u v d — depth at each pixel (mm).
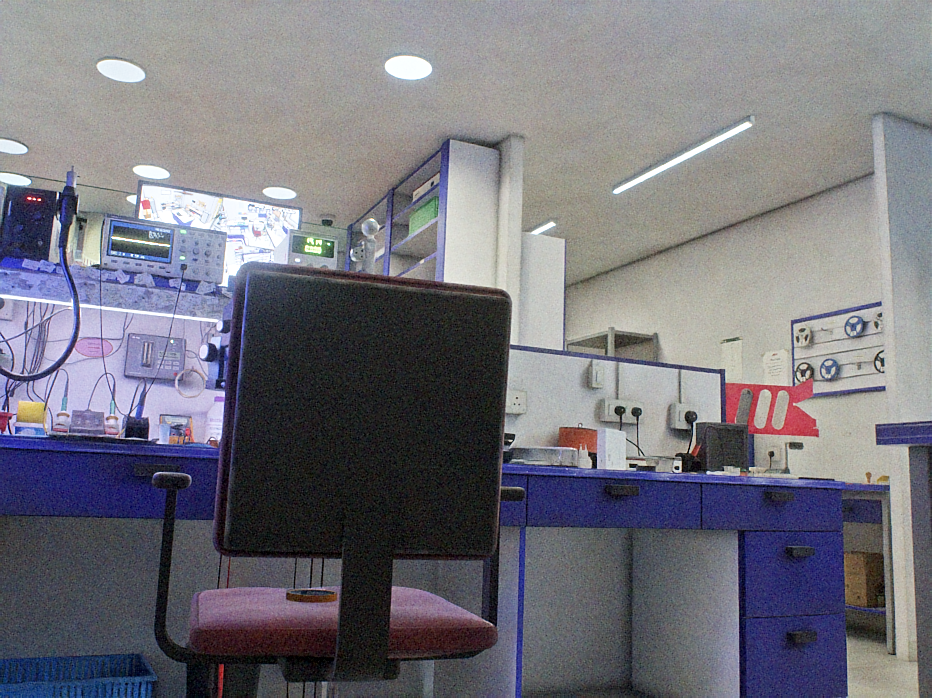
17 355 2330
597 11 3355
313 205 5846
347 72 3936
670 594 2867
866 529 4657
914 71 3708
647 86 3958
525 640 2881
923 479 1150
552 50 3669
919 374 3956
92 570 2337
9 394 2308
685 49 3614
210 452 1943
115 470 1855
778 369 5377
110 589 2350
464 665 2500
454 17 3440
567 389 3094
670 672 2823
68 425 2232
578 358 3134
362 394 1194
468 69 3865
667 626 2863
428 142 4704
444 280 4394
